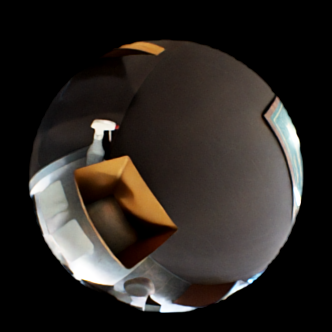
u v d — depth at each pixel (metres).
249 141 0.225
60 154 0.290
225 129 0.256
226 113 0.234
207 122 0.278
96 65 0.094
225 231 0.365
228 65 0.124
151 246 0.223
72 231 0.241
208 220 0.397
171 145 0.376
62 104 0.130
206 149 0.313
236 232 0.335
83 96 0.194
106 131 0.452
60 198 0.269
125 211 0.408
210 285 0.645
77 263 0.158
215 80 0.197
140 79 0.302
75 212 0.294
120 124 0.486
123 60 0.152
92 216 0.335
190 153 0.348
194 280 0.777
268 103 0.120
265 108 0.141
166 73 0.262
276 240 0.180
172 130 0.352
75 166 0.386
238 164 0.269
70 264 0.117
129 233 0.386
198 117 0.287
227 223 0.350
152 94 0.332
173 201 0.466
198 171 0.354
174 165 0.399
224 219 0.353
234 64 0.099
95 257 0.240
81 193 0.264
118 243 0.334
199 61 0.174
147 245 0.249
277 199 0.198
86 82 0.145
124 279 0.681
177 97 0.292
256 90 0.126
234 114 0.221
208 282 0.655
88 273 0.157
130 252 0.254
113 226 0.366
